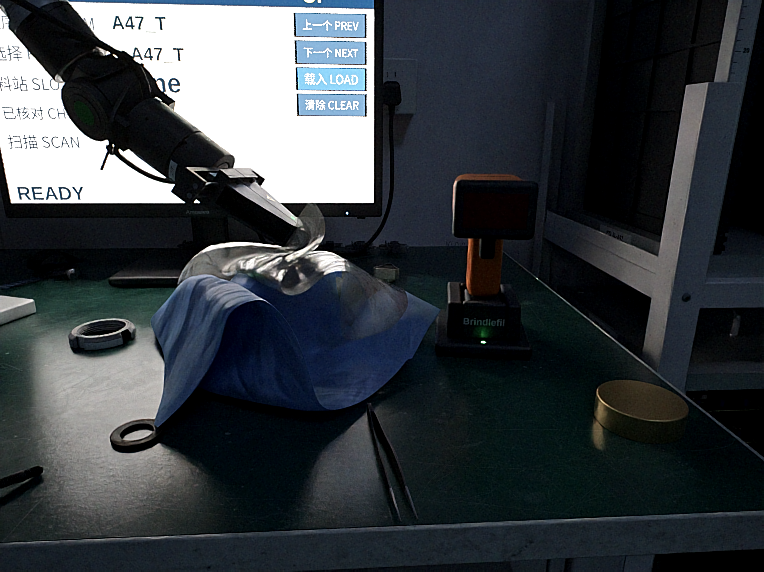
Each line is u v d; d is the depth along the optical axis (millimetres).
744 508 299
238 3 656
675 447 356
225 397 417
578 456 345
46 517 288
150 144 490
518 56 894
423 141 924
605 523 289
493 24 877
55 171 698
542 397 421
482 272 499
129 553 274
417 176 940
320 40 674
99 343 502
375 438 347
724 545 299
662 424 356
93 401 409
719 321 784
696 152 517
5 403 405
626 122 754
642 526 291
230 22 661
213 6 655
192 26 660
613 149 783
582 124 851
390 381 445
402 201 952
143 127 488
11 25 470
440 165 938
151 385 435
